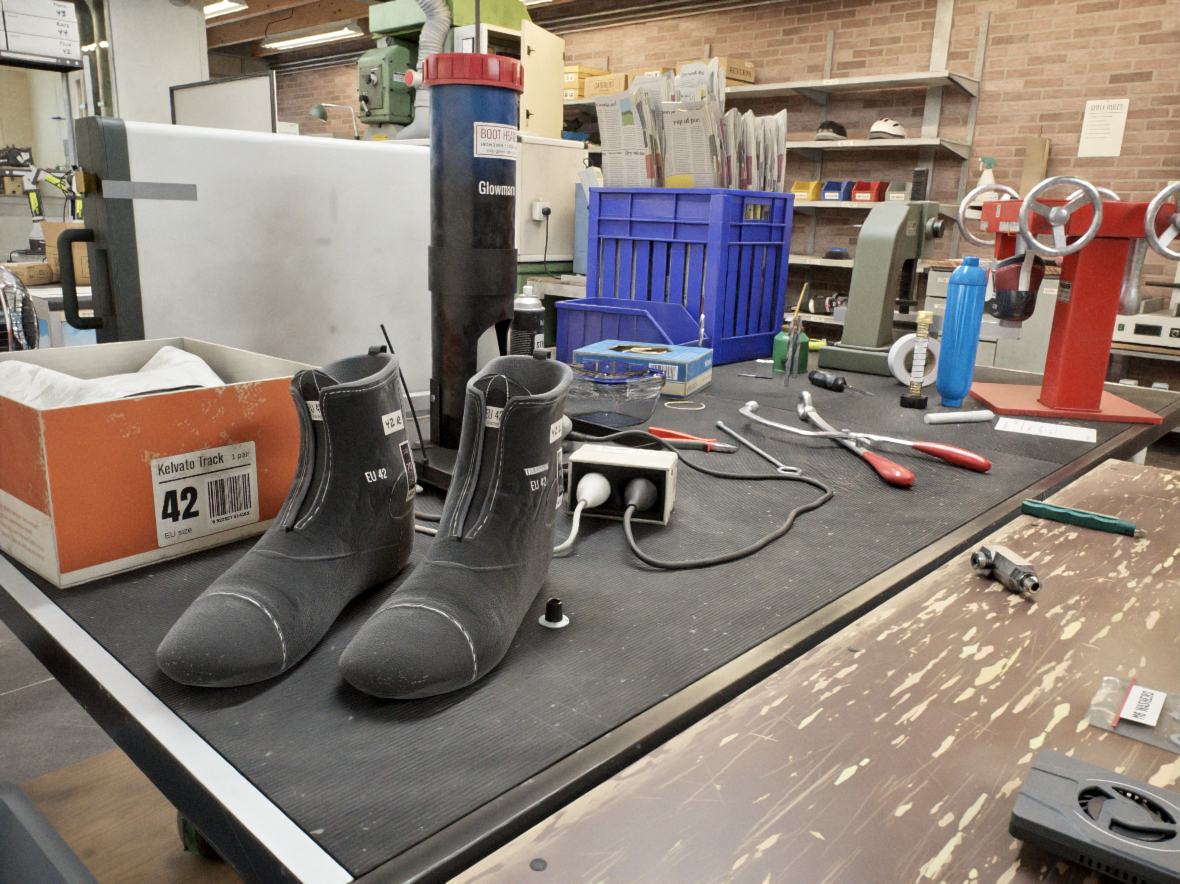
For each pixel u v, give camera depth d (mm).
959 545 956
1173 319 4454
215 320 1303
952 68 5468
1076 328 1578
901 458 1291
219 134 1255
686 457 1256
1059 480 1208
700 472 1185
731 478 1162
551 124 5207
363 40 9418
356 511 734
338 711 599
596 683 646
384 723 587
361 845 475
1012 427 1511
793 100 6214
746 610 775
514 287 1175
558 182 4410
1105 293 1558
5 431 785
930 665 669
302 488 733
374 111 5237
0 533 841
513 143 1128
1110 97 4934
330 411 730
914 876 453
